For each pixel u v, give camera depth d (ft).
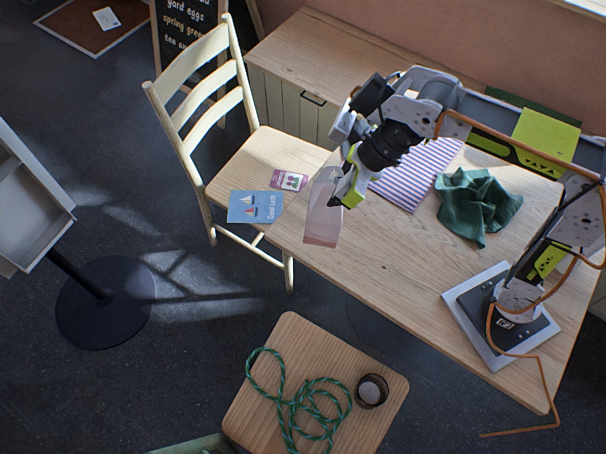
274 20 6.864
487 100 1.773
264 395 3.507
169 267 5.688
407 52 5.743
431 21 5.278
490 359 2.734
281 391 3.502
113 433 4.668
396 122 1.942
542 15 4.465
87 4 8.547
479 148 1.755
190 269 5.680
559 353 2.805
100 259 5.676
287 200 4.501
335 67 5.559
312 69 5.531
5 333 5.193
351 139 2.124
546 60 4.790
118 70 7.591
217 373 5.019
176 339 5.209
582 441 4.713
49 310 5.354
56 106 7.125
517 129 1.680
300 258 3.127
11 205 3.209
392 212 3.334
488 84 5.456
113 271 5.567
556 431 4.763
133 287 5.461
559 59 4.696
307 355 3.700
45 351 5.097
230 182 4.604
